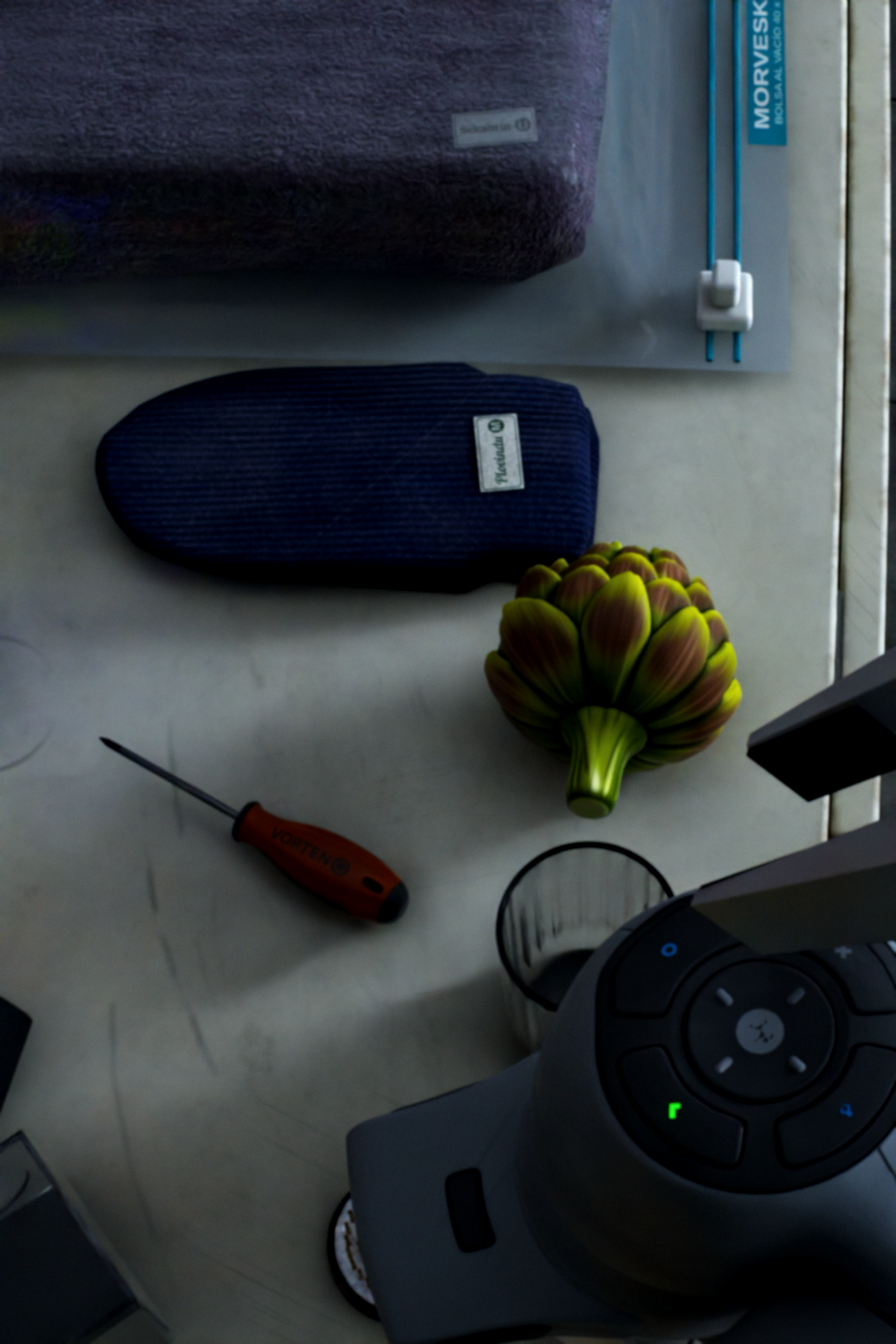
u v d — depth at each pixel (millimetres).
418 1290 630
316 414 1043
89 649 1031
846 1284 525
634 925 530
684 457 1050
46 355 1091
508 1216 629
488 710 1009
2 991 972
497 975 963
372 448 1033
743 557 1030
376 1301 636
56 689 1024
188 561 1021
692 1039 504
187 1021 963
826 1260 513
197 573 1042
